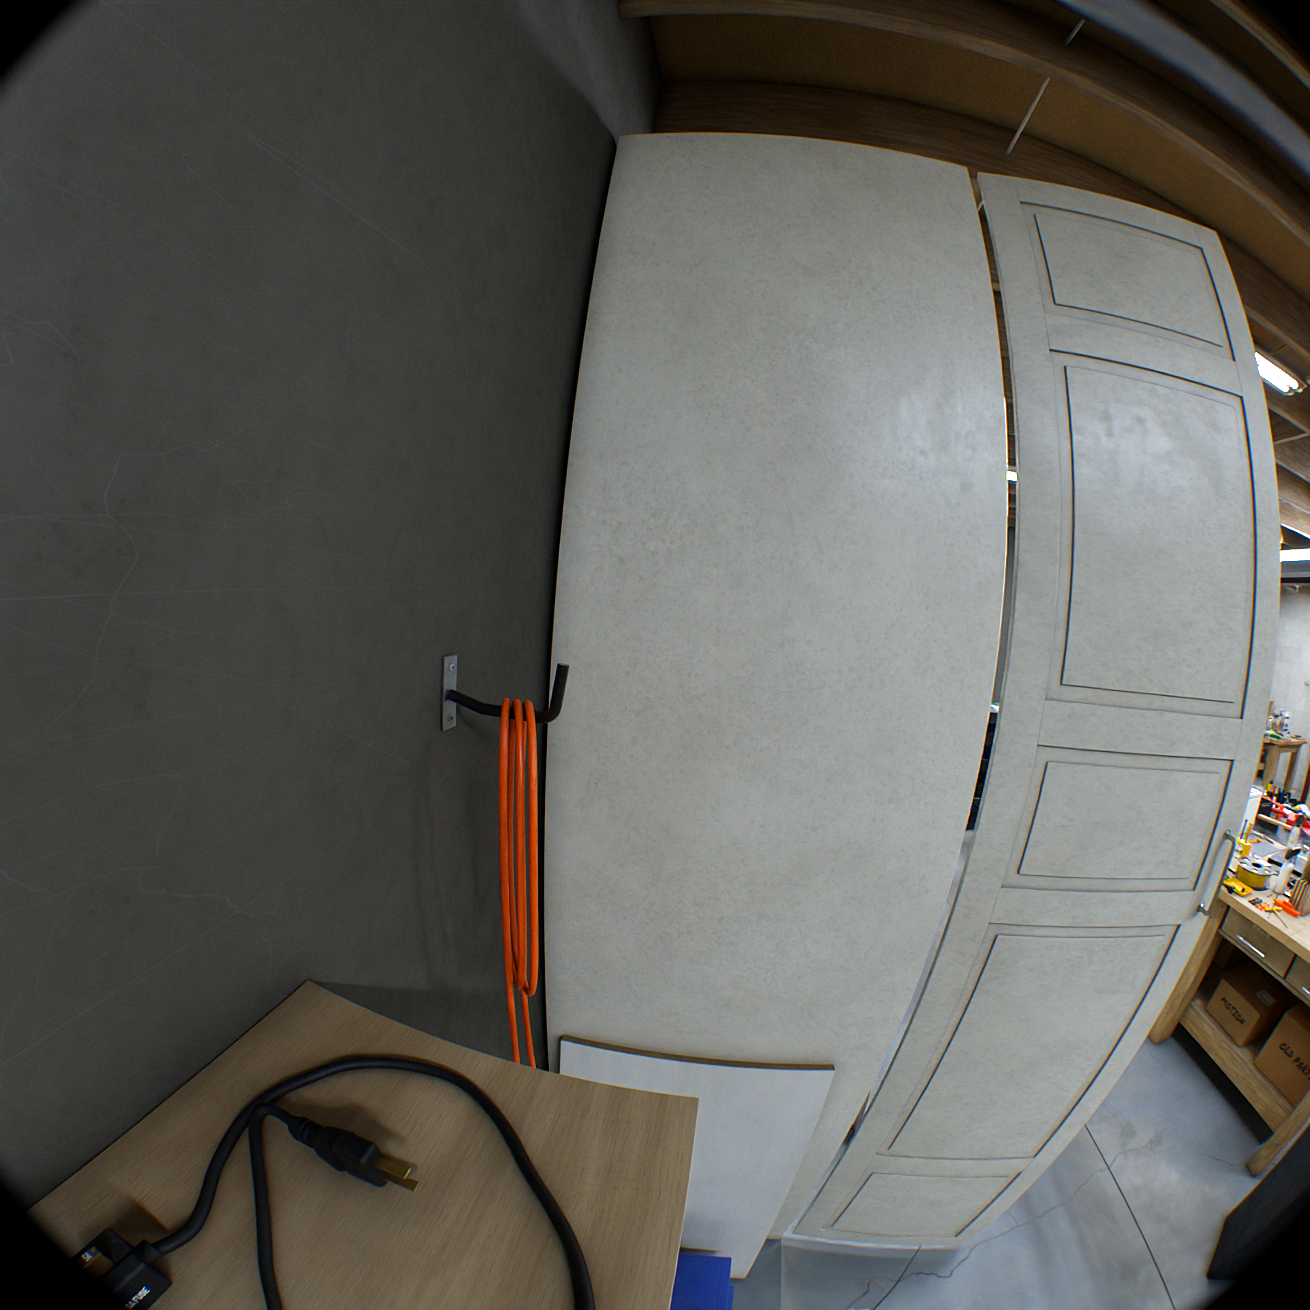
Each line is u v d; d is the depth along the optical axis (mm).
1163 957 481
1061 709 571
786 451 621
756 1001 668
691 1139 176
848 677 627
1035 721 585
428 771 405
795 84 791
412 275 290
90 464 110
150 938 131
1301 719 3248
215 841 185
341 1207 95
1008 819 598
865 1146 655
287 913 231
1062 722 570
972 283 567
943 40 411
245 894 200
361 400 275
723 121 825
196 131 88
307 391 228
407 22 159
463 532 435
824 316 602
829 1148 671
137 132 60
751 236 605
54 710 102
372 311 262
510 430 498
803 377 612
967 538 597
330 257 211
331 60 131
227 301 156
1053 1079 532
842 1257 611
